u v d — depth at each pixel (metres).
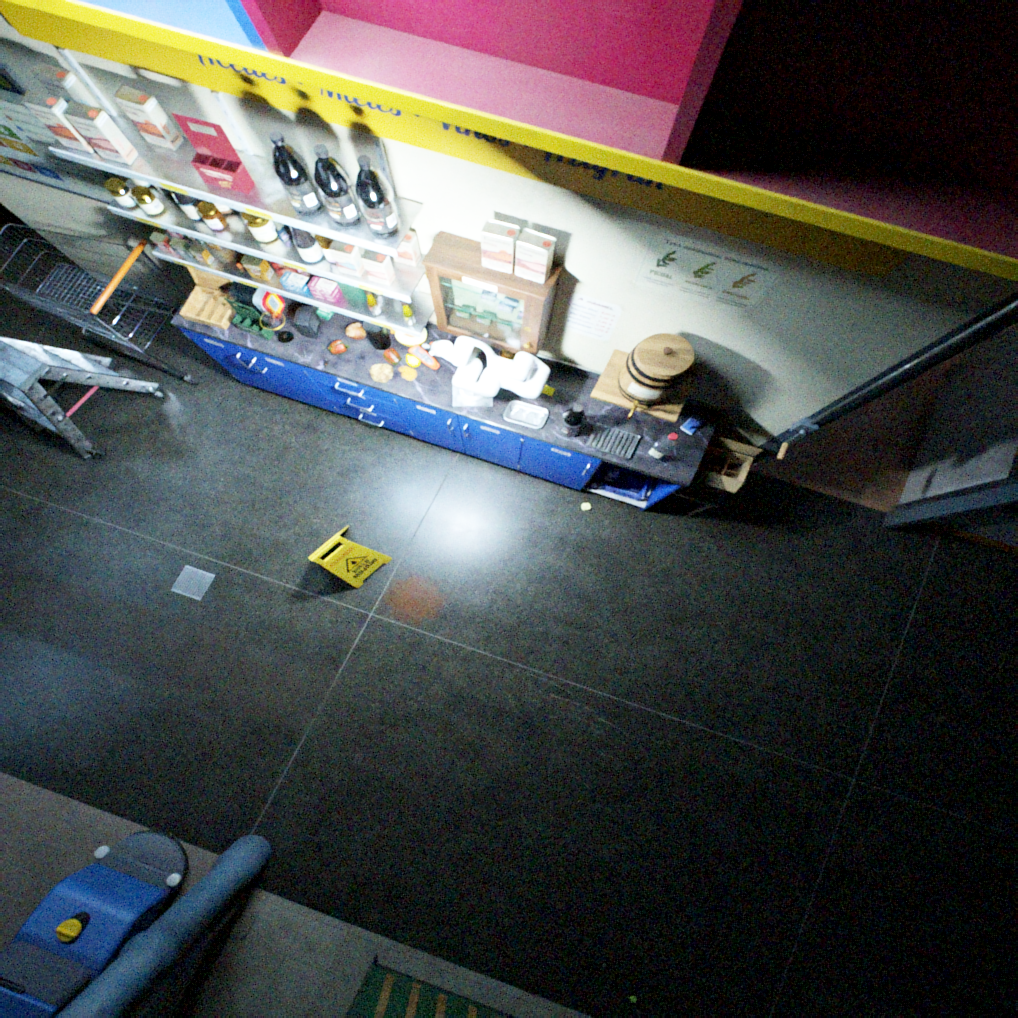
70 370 3.104
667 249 1.775
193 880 3.156
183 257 2.573
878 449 3.666
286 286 2.513
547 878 3.156
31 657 3.411
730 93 1.237
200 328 2.872
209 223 2.214
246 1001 3.038
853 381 2.139
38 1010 2.279
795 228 1.513
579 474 3.155
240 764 3.283
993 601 3.463
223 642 3.426
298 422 3.716
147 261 3.267
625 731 3.314
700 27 1.129
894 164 1.269
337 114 1.653
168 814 3.229
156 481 3.636
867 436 3.684
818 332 1.928
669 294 1.990
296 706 3.349
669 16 1.128
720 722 3.323
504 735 3.312
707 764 3.276
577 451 2.751
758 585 3.487
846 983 3.046
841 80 1.139
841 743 3.297
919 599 3.467
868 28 1.040
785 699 3.349
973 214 1.242
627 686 3.367
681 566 3.513
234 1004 3.035
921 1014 3.016
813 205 1.236
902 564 3.512
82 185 2.602
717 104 1.270
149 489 3.625
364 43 1.343
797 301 1.813
